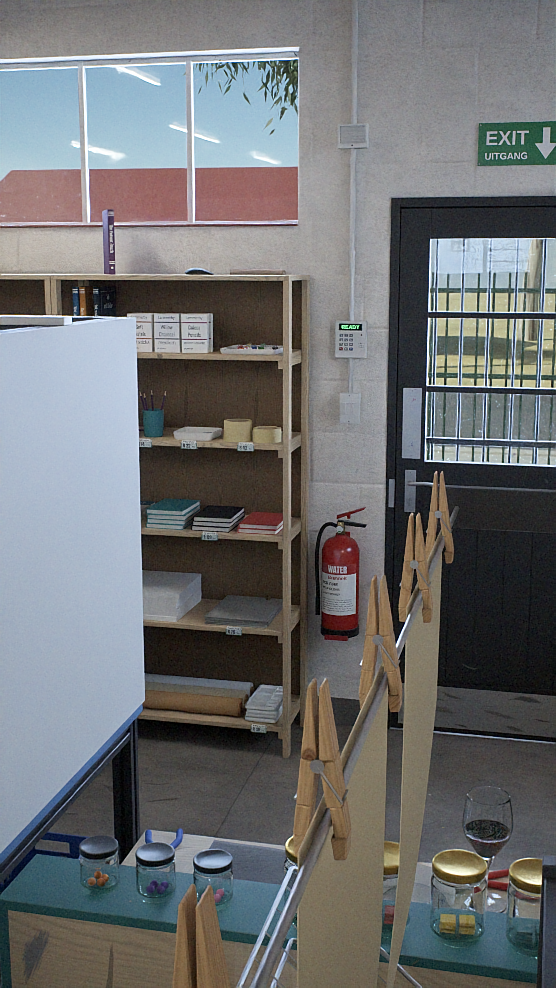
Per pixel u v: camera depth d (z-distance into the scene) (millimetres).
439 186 4155
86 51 4359
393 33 4091
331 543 4350
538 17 3972
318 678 4632
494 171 4100
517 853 3631
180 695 4449
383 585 376
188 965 187
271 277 3991
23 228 4556
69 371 2116
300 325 4351
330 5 4121
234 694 4478
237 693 4479
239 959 1539
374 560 4481
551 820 3847
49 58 4424
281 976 1529
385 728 409
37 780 2061
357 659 4577
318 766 283
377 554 4474
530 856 3613
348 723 4636
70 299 4544
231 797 4010
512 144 4062
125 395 2401
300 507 4490
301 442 4397
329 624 4396
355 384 4365
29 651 2004
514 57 4014
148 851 1611
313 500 4492
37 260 4563
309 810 287
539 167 4063
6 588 1907
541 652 4406
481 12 4009
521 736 4481
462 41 4043
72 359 2127
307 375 4351
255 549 4567
